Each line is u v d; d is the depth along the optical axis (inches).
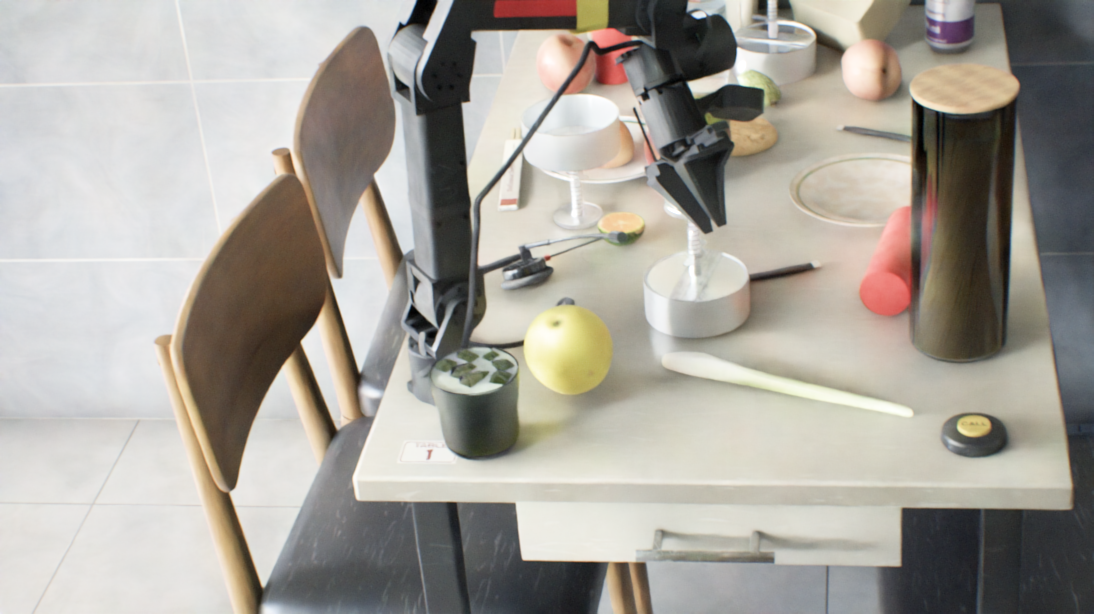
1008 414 78.53
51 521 128.27
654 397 81.64
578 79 106.76
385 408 82.56
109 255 131.34
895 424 78.57
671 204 82.60
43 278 132.97
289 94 123.46
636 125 102.67
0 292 134.02
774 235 92.63
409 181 79.16
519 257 90.47
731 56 82.20
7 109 126.66
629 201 96.75
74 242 131.18
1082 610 85.14
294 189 97.25
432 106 76.45
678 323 85.14
